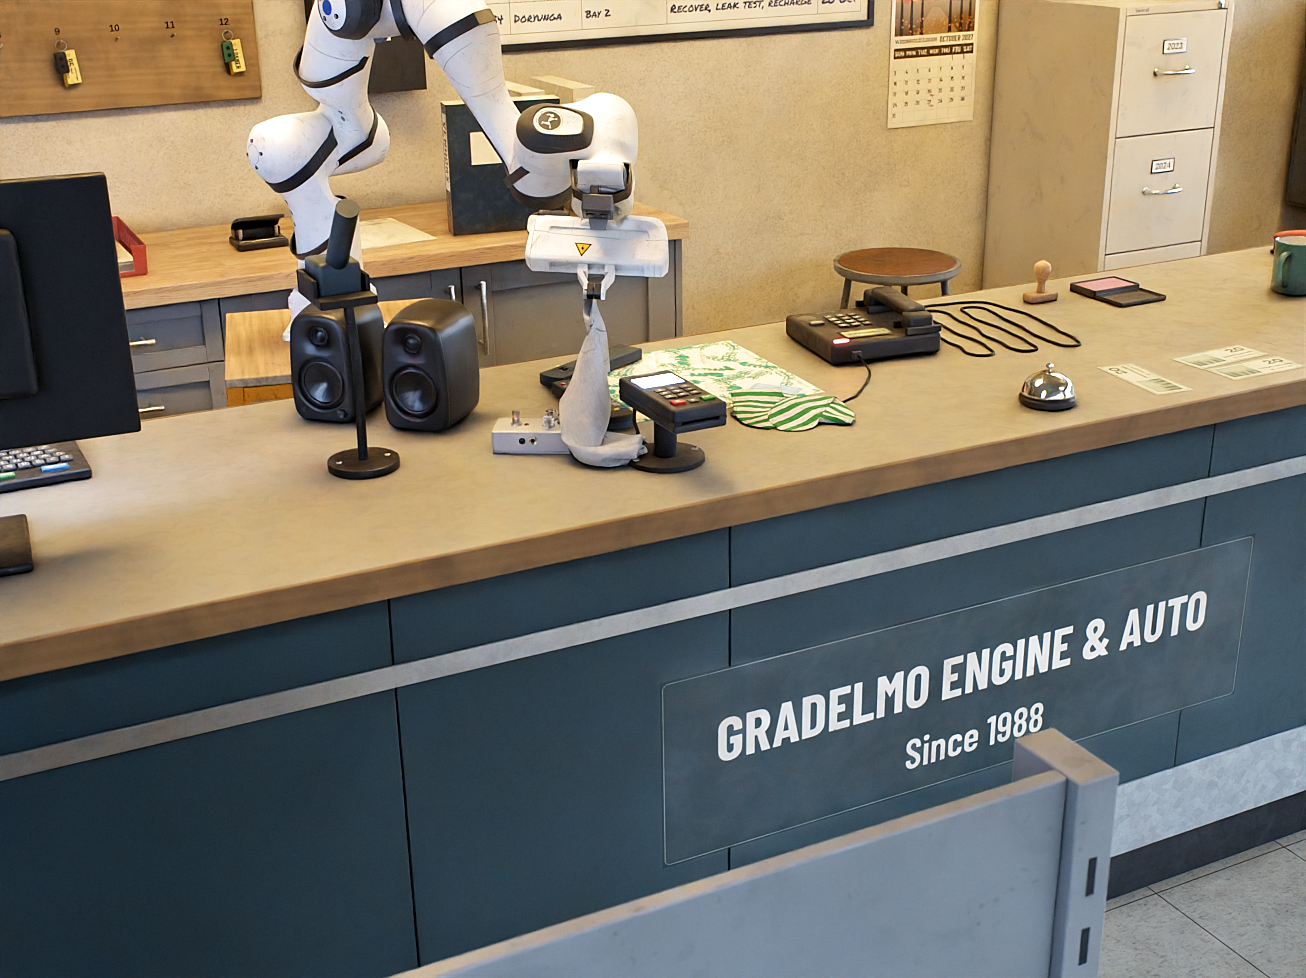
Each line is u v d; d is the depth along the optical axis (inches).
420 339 91.09
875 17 175.19
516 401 98.22
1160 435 97.23
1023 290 120.87
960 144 185.63
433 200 159.59
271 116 149.94
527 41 158.49
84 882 75.26
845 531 88.77
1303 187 206.29
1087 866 37.17
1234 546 103.45
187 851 77.12
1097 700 102.41
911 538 91.07
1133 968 103.18
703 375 102.30
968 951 36.88
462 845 84.16
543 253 88.21
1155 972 102.77
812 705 91.81
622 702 85.77
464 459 88.79
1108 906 109.31
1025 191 183.27
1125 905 109.37
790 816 93.85
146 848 76.11
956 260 174.26
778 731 91.31
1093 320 112.73
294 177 104.00
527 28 158.06
